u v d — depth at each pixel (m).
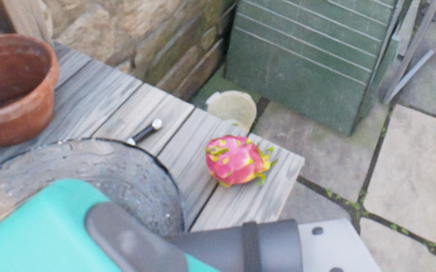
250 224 0.177
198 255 0.161
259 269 0.148
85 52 0.946
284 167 0.706
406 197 1.599
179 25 1.349
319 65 1.566
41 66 0.653
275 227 0.177
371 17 1.371
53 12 0.827
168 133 0.704
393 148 1.745
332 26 1.447
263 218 0.639
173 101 0.750
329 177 1.587
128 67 1.151
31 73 0.668
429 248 1.479
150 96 0.747
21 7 0.658
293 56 1.592
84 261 0.089
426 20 1.541
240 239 0.169
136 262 0.098
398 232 1.495
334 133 1.733
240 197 0.654
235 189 0.661
